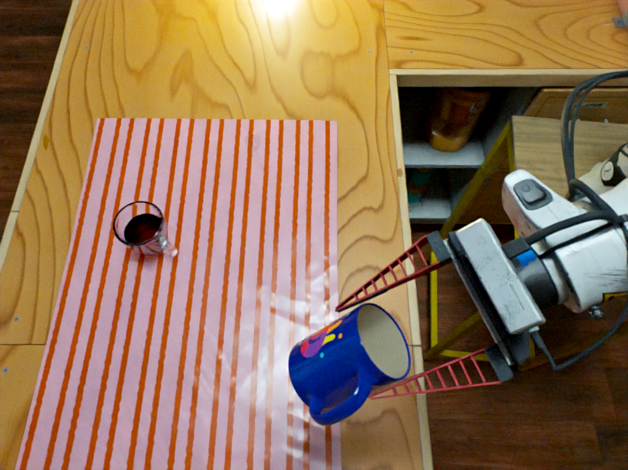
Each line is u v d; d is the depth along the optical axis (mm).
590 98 1175
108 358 833
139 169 995
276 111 1060
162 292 883
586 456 1670
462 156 1505
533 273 389
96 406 800
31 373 824
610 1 1203
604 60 1123
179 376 821
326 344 456
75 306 872
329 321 861
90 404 802
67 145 1021
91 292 883
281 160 1005
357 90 1086
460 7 1196
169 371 824
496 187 1578
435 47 1141
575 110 479
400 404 803
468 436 1694
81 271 901
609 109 1214
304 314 866
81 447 774
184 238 929
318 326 857
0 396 808
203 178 986
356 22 1175
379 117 1054
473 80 1124
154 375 821
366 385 421
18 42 2473
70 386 814
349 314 457
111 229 937
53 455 770
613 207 376
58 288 887
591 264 367
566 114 484
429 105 1590
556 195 398
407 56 1129
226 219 947
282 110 1062
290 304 874
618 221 356
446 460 1662
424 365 1796
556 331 1852
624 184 394
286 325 858
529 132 1103
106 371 824
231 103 1070
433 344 1697
